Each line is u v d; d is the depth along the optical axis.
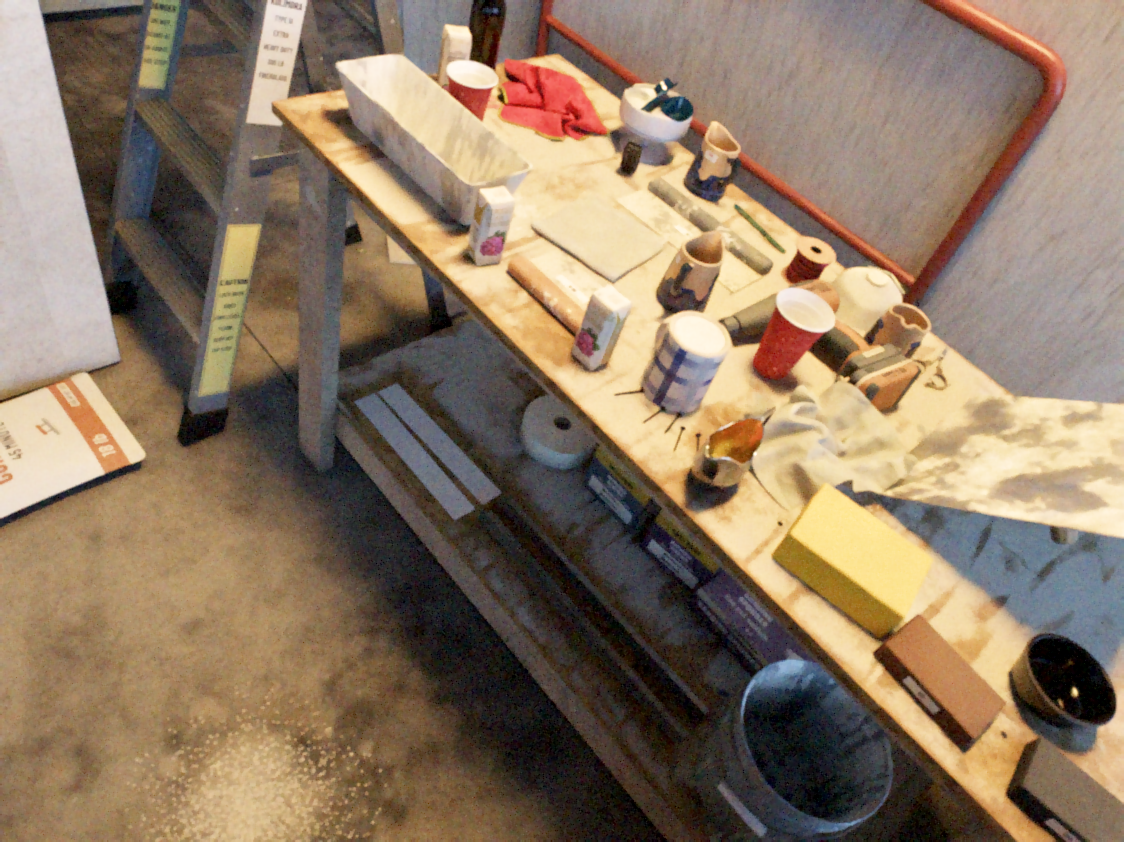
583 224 1.193
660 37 1.738
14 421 1.626
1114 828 0.721
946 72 1.318
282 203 2.424
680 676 1.456
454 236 1.107
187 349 1.963
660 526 1.547
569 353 1.005
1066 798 0.729
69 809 1.280
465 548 1.525
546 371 0.974
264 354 2.013
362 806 1.388
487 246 1.049
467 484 1.624
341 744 1.447
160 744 1.375
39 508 1.602
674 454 0.934
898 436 1.053
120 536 1.605
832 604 0.845
